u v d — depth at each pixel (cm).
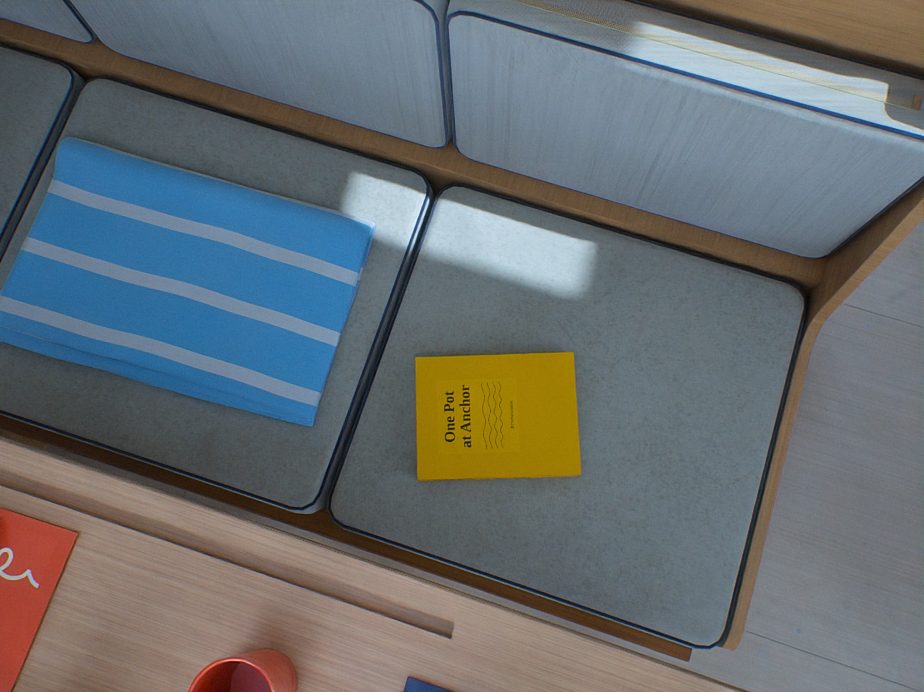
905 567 152.2
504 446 111.8
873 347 161.3
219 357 116.0
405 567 153.5
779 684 148.1
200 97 126.7
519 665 77.8
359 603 80.6
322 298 118.3
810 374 160.3
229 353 116.3
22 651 78.4
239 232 120.4
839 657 149.0
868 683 148.0
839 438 157.5
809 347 119.0
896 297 163.4
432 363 114.5
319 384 115.7
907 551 152.8
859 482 155.7
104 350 116.2
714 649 149.6
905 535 153.4
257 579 79.9
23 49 131.4
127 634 79.0
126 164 121.6
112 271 119.7
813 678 148.3
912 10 80.2
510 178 122.5
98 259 120.1
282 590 79.6
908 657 148.8
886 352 161.0
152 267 119.7
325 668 78.0
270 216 118.9
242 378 115.2
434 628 80.0
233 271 119.4
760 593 151.5
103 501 81.8
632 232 123.0
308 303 118.1
